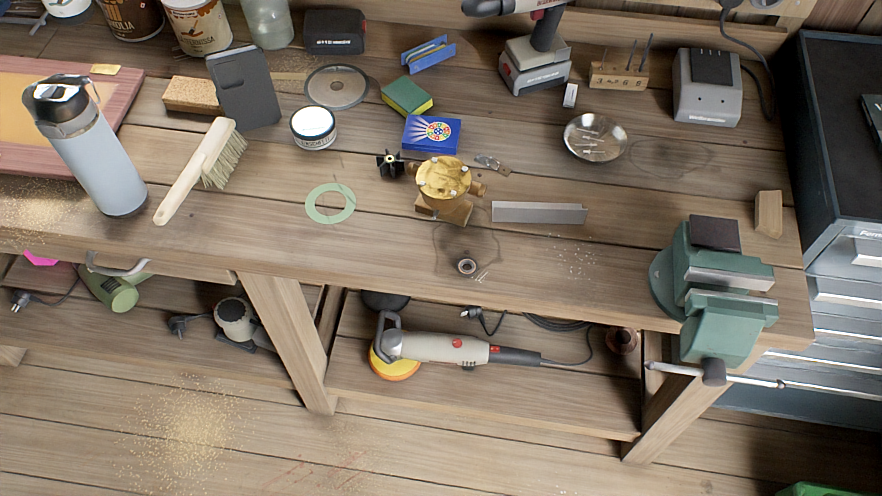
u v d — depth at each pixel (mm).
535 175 1139
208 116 1204
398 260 1040
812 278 1144
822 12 1257
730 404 1657
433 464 1732
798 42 1228
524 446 1759
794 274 1030
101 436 1769
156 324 1702
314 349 1498
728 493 1698
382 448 1754
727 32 1245
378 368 1608
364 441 1764
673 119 1206
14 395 1830
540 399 1599
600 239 1063
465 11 1063
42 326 1698
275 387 1844
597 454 1750
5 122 1143
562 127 1194
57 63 1223
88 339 1679
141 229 1070
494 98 1233
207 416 1799
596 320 1025
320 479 1711
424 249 1051
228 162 1146
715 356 889
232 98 1115
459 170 1025
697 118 1187
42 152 1108
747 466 1734
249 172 1134
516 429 1783
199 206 1095
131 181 1033
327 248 1052
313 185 1120
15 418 1795
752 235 1069
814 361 1325
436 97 1234
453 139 1151
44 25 1335
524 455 1746
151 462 1733
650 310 995
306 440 1765
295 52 1298
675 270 992
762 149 1173
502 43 1315
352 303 1738
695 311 857
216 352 1661
